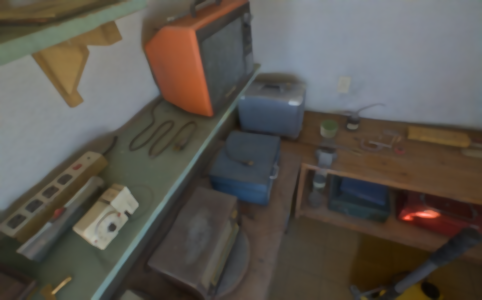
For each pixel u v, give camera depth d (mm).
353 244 1715
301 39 1425
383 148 1376
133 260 948
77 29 314
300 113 1385
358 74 1437
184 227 762
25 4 480
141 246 979
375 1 1167
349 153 1379
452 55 1195
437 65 1249
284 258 1700
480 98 1276
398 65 1320
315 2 1267
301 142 1502
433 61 1243
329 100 1630
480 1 1028
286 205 1055
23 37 263
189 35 548
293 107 1336
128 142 689
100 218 421
